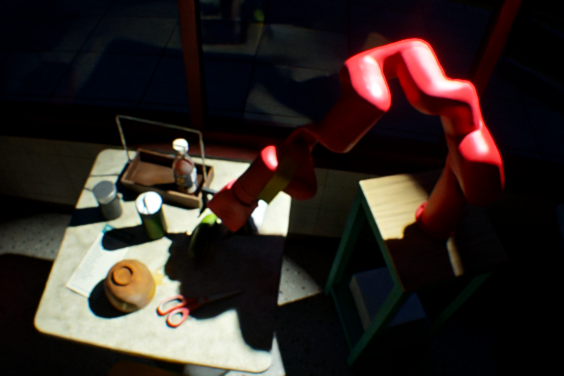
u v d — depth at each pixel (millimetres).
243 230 1139
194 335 1055
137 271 1057
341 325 1850
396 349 1683
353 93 837
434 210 1167
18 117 1657
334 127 885
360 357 1619
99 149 1675
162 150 1643
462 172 902
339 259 1641
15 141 1686
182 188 1249
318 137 922
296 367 1738
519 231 1798
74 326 1044
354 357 1634
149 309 1087
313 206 1817
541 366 1696
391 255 1181
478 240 1219
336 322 1857
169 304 1098
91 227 1215
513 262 2005
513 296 1946
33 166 1812
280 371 1725
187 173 1202
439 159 1603
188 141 1674
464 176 906
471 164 877
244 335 1062
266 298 1121
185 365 1699
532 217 1709
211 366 1024
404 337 1673
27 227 2045
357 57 875
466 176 903
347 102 849
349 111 850
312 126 952
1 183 1952
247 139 1637
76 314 1063
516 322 1858
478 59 1270
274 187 988
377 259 2043
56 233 2037
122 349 1022
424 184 1328
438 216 1167
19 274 1895
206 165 1305
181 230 1225
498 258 1186
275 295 1127
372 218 1273
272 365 1739
